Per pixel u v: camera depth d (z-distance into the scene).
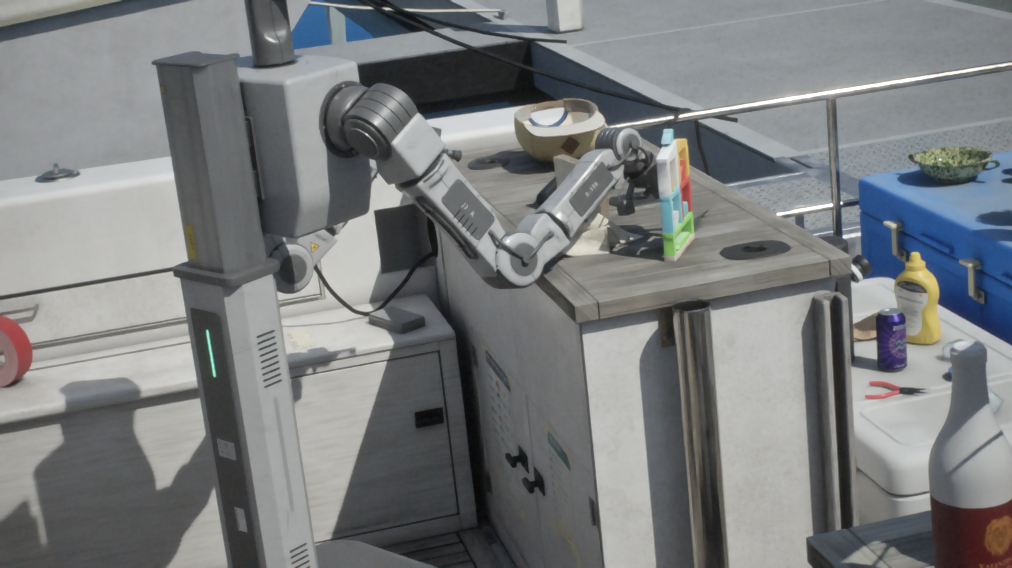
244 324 2.783
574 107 3.820
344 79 2.788
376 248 4.013
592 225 3.056
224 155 2.723
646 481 2.892
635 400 2.848
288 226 2.796
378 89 2.730
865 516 3.183
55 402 3.594
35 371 3.803
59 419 3.623
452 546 3.828
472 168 3.755
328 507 3.806
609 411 2.841
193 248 2.813
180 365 3.738
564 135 3.578
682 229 3.047
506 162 3.772
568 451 3.039
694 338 2.743
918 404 3.248
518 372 3.337
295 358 3.702
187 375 3.669
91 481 3.676
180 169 2.775
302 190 2.752
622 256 2.995
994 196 3.990
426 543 3.857
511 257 2.828
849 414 2.912
